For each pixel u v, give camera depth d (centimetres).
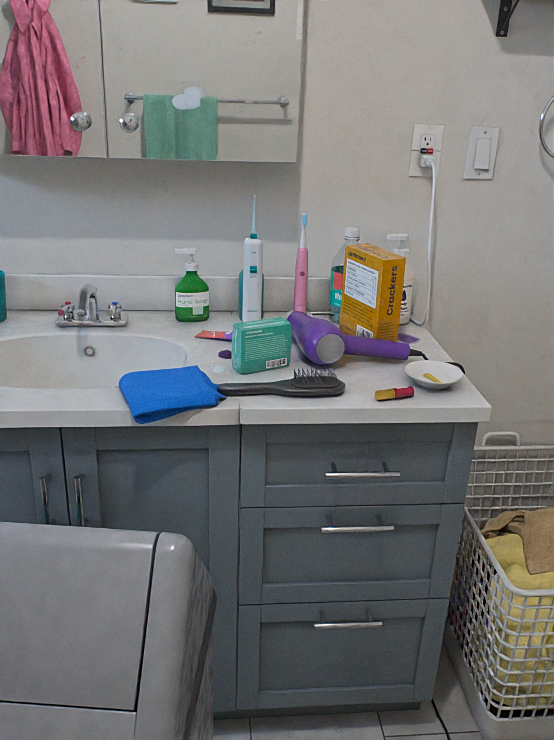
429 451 129.6
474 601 156.5
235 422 120.3
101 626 80.2
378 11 146.0
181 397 117.1
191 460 125.8
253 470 126.9
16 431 119.7
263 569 136.9
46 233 157.8
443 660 178.5
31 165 151.8
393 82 151.8
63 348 150.4
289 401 122.3
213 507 129.3
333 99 152.0
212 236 161.4
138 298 163.5
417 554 138.9
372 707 162.5
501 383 183.5
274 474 128.6
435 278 170.4
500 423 188.3
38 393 121.7
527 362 181.7
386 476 124.8
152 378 124.3
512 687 154.7
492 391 184.2
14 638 80.0
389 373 135.5
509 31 149.8
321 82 150.5
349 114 153.6
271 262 165.1
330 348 132.8
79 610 80.8
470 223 165.7
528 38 150.7
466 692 166.2
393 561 139.0
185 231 160.4
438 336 176.5
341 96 151.9
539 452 189.5
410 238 165.8
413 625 146.1
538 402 186.8
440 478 132.2
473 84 153.4
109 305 153.6
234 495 128.6
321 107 152.5
